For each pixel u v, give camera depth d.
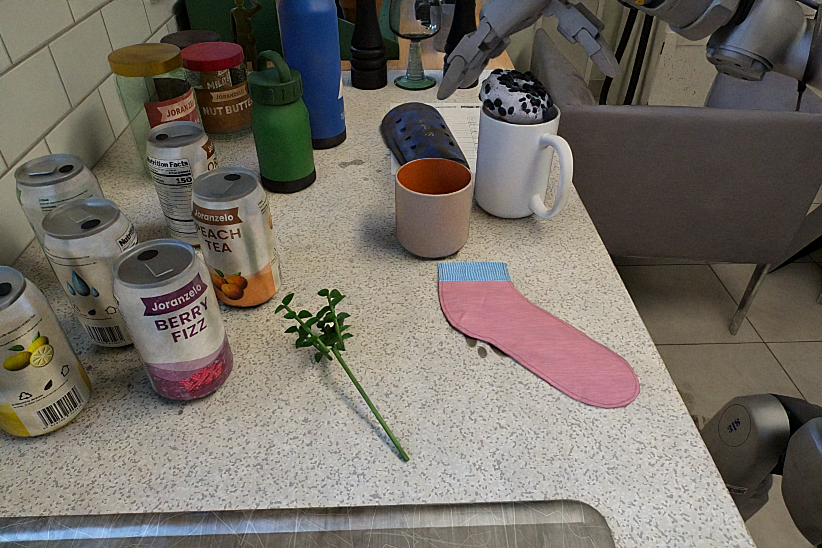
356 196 0.705
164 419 0.444
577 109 1.397
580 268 0.595
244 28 0.926
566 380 0.474
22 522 0.375
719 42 0.546
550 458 0.419
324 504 0.390
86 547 0.364
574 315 0.539
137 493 0.395
